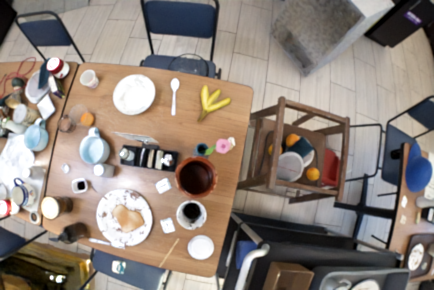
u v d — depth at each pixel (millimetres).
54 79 781
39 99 832
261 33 1630
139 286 1075
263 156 1058
